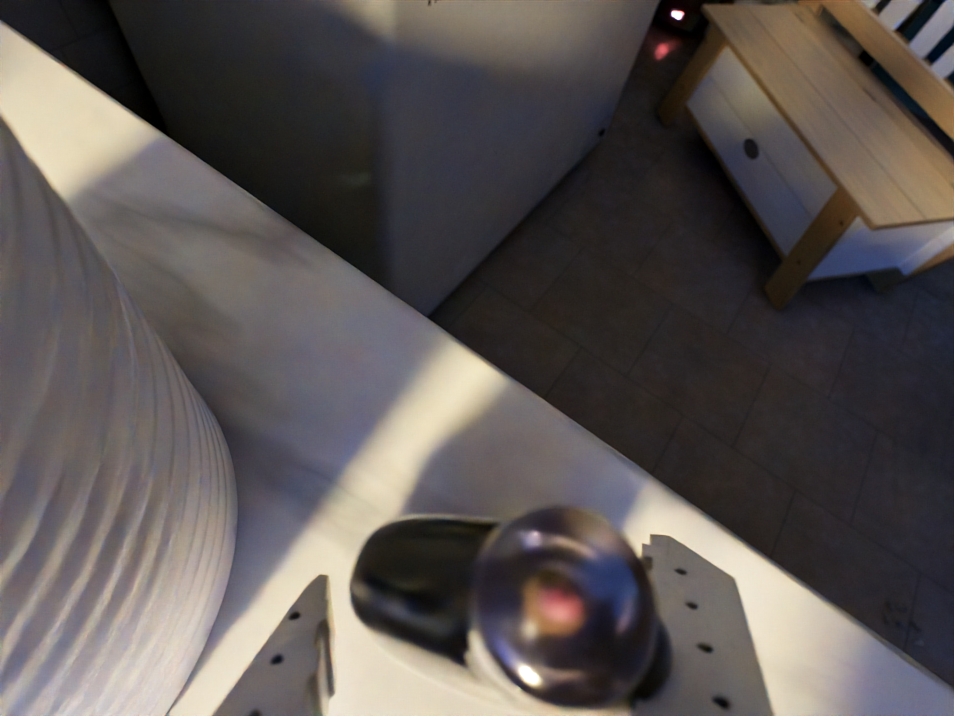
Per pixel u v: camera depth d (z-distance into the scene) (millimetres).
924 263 1412
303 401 137
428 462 134
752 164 1490
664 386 1284
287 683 74
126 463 67
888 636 1060
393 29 561
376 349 148
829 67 1452
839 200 1229
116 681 75
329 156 763
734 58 1497
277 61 682
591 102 1334
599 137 1620
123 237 155
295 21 609
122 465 65
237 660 108
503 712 110
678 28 2157
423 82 663
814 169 1303
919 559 1151
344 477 129
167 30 790
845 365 1394
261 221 165
